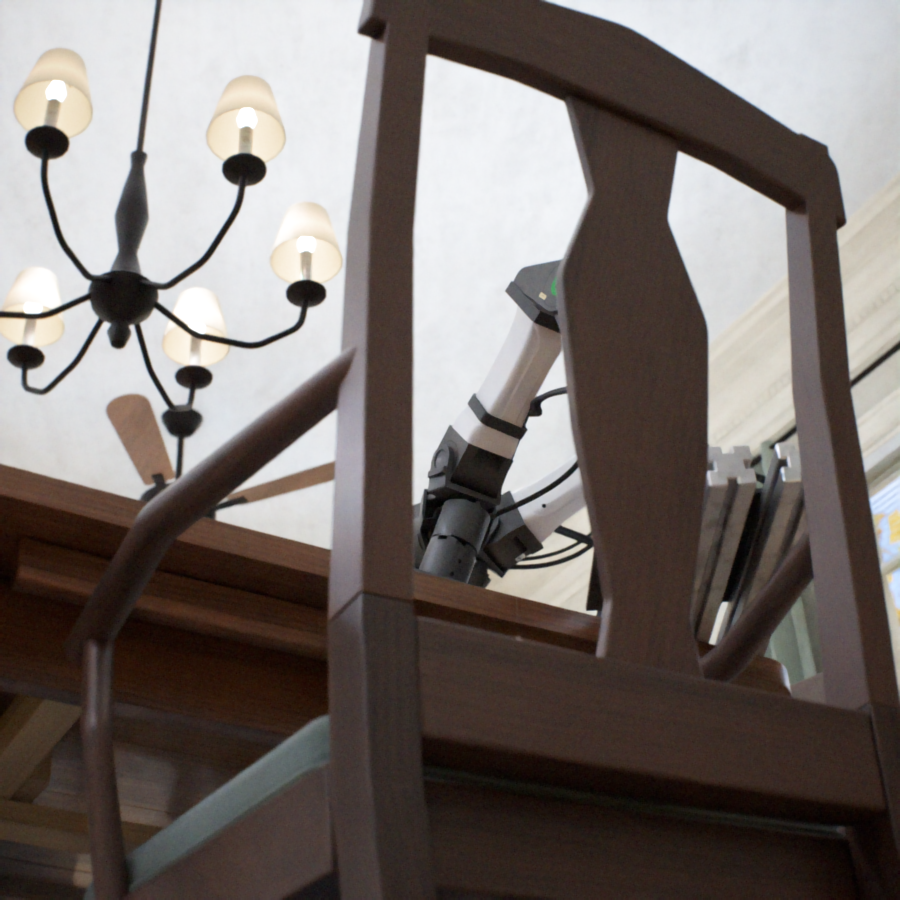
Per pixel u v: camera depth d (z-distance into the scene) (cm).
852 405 106.2
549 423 493.9
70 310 430.2
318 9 345.8
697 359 98.8
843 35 360.6
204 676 124.2
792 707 89.2
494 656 79.0
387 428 82.1
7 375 453.2
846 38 361.4
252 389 468.1
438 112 376.5
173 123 372.8
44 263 412.5
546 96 374.1
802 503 122.3
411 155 92.2
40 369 452.0
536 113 378.8
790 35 360.2
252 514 528.4
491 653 79.0
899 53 366.0
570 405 91.8
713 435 486.9
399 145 92.0
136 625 123.2
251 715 124.7
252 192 395.9
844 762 89.1
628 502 90.3
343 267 423.6
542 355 166.5
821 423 104.3
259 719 125.0
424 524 170.4
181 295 265.9
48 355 446.7
